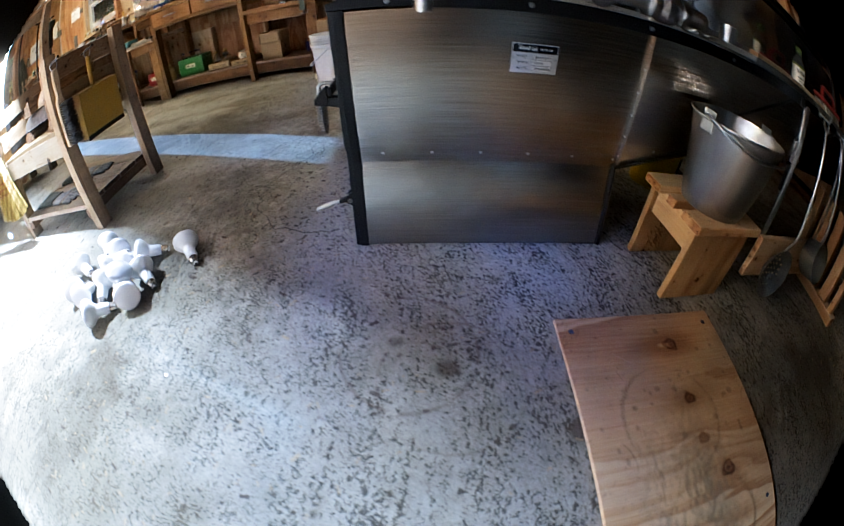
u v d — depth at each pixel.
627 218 0.974
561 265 0.826
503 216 0.848
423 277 0.808
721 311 0.688
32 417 0.468
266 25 2.671
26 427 0.440
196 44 2.854
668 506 0.396
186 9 2.060
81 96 0.790
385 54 0.594
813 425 0.391
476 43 0.574
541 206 0.830
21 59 1.942
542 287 0.774
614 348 0.632
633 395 0.553
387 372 0.629
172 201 1.133
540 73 0.610
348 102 0.665
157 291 0.790
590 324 0.679
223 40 2.869
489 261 0.842
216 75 2.601
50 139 0.753
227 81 2.780
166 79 2.482
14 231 1.149
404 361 0.646
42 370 0.575
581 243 0.887
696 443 0.464
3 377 0.516
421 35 0.566
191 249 0.855
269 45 2.496
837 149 0.523
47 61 0.559
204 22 2.629
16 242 1.055
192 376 0.613
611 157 0.744
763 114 0.576
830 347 0.525
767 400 0.493
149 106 2.562
